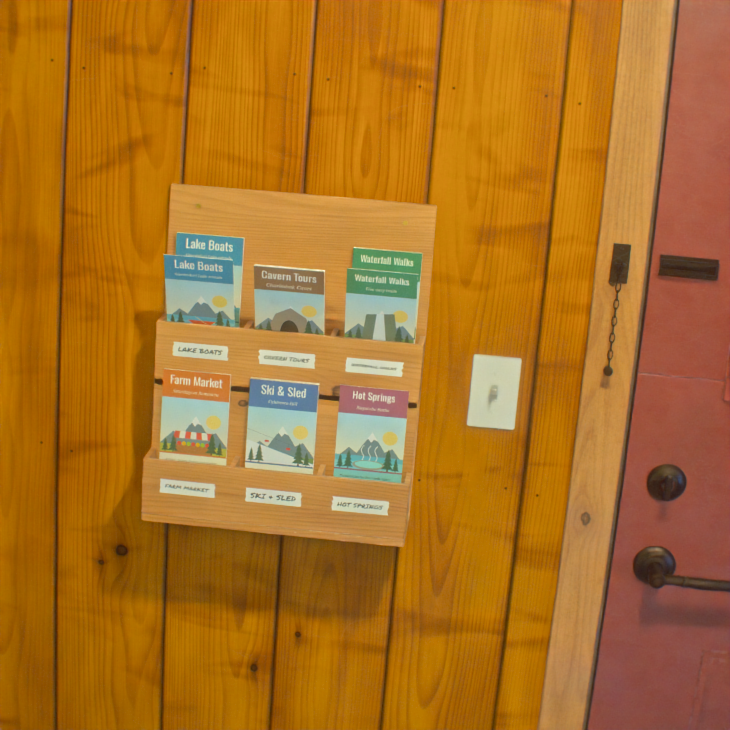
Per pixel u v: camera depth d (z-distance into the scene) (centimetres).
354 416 235.2
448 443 241.8
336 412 235.5
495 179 230.2
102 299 241.3
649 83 222.4
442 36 225.7
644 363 235.3
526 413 239.3
